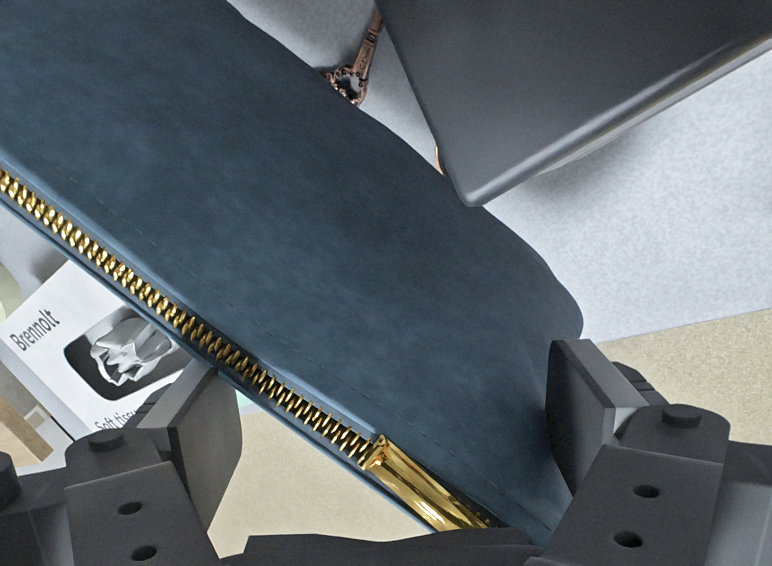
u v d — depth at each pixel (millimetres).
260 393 123
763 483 82
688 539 56
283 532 2222
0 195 125
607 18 89
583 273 279
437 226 170
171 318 125
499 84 101
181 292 118
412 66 108
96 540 63
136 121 133
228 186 135
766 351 1034
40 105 124
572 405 114
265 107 159
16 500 92
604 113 95
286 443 1839
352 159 167
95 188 120
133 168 126
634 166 241
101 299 366
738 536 86
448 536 72
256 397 124
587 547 56
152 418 105
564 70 95
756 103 211
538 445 130
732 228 240
